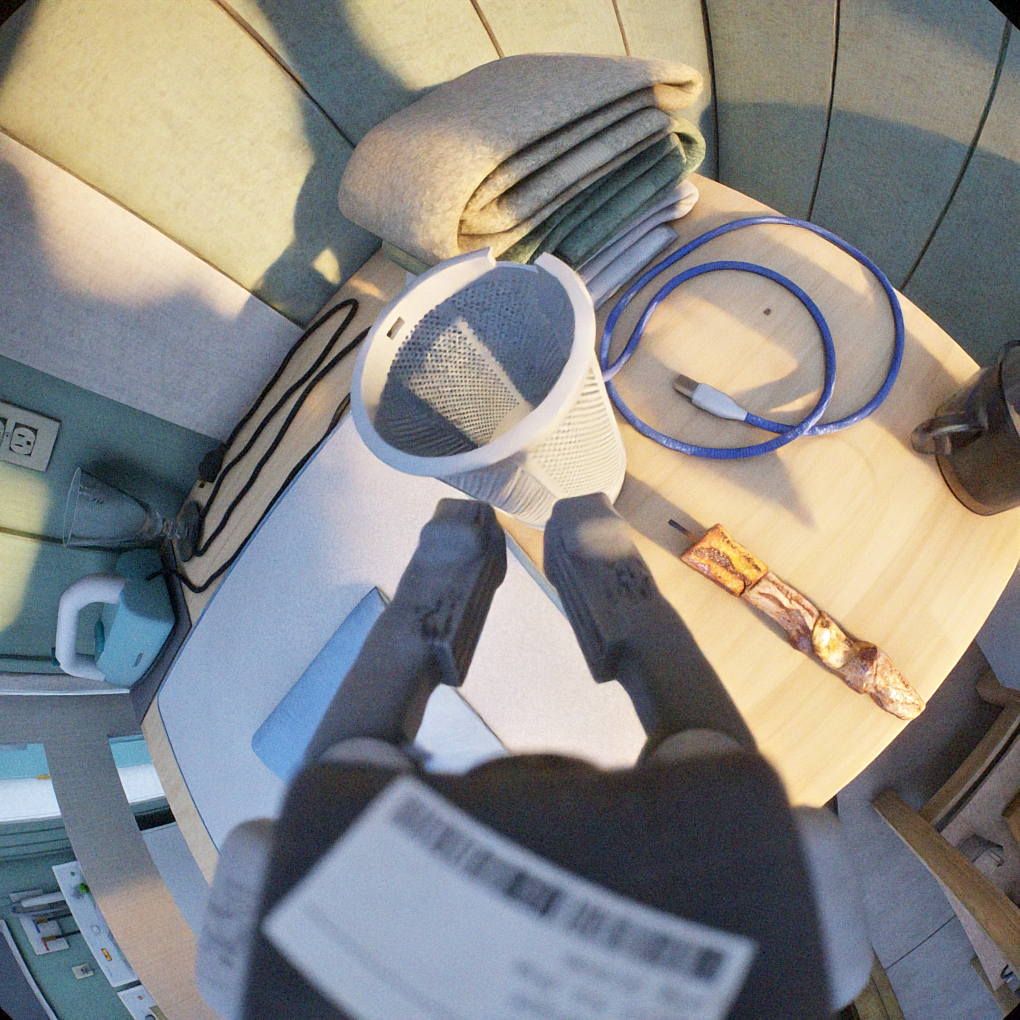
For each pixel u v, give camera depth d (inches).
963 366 5.75
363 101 8.92
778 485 7.56
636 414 9.06
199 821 12.91
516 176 5.42
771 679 6.89
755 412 8.00
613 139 5.52
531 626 8.82
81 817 11.60
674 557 8.18
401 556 10.45
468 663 3.14
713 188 9.29
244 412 15.55
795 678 6.68
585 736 7.88
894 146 8.43
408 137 5.76
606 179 6.66
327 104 8.35
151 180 6.66
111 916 8.17
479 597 3.30
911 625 5.78
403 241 6.49
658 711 2.33
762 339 8.16
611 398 9.17
